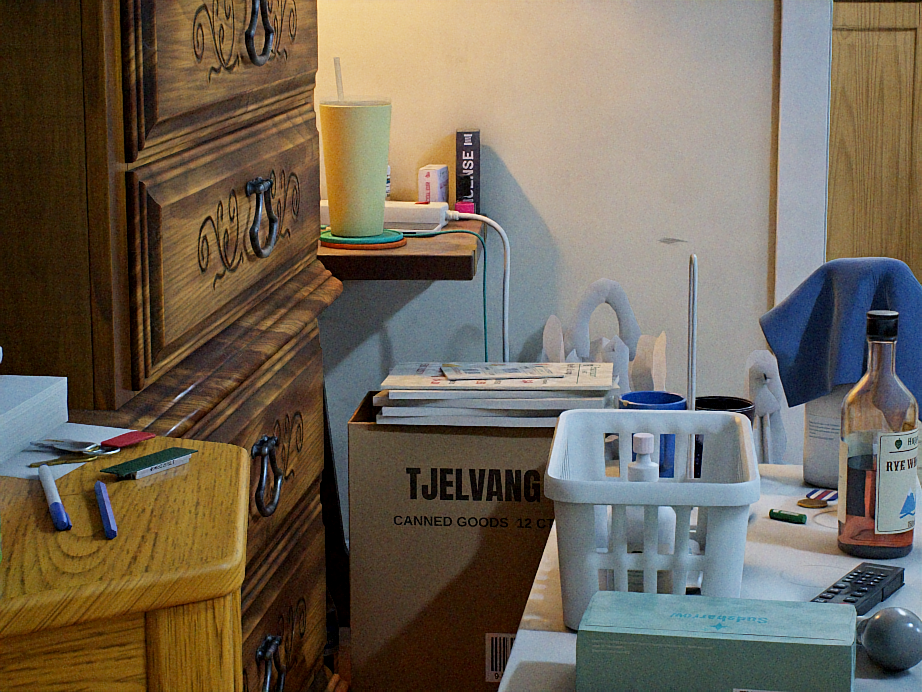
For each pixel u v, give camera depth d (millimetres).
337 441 3384
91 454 1600
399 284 3334
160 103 1872
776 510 2464
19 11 1783
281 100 2418
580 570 2046
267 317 2364
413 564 2805
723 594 2040
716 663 1827
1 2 1783
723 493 2005
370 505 2796
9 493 1506
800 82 3230
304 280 2577
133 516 1445
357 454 2785
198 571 1332
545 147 3284
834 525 2440
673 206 3290
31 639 1290
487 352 3064
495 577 2798
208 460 1599
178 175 1968
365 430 2778
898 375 2513
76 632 1306
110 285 1815
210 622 1351
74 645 1307
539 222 3305
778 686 1820
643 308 3320
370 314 3345
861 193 5540
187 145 2051
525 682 1931
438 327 3343
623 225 3299
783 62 3226
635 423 2317
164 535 1399
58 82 1789
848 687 1809
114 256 1820
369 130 2913
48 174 1805
